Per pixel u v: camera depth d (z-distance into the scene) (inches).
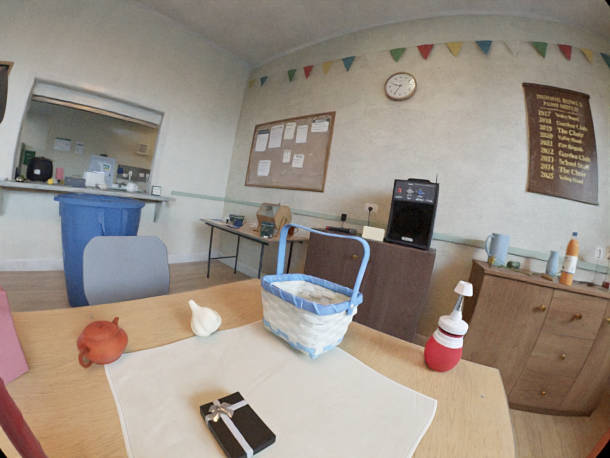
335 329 13.58
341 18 69.61
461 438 6.55
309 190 85.74
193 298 19.40
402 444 6.88
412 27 60.08
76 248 39.76
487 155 49.34
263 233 68.56
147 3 56.54
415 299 45.27
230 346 13.54
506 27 38.95
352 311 13.98
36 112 132.05
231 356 12.51
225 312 18.21
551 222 37.92
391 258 49.36
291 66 96.22
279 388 10.49
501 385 9.92
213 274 99.18
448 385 11.00
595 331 17.68
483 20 43.54
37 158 50.72
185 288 77.49
